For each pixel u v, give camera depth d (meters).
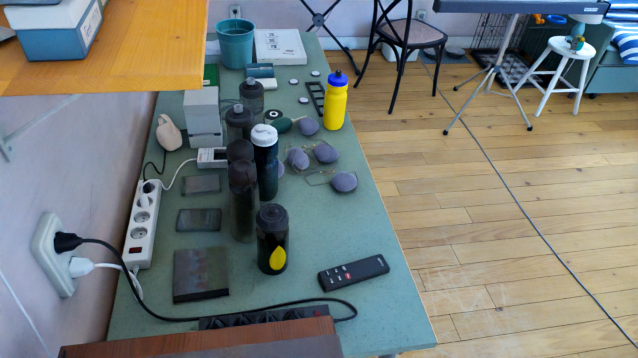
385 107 2.923
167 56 0.444
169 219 1.077
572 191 2.380
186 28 0.500
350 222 1.109
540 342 1.672
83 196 0.848
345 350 0.847
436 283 1.855
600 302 1.830
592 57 2.939
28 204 0.631
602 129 2.896
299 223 1.096
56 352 0.685
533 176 2.459
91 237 0.876
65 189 0.765
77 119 0.842
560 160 2.594
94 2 0.471
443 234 2.074
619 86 3.125
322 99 1.561
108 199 1.000
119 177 1.099
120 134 1.132
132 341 0.622
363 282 0.972
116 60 0.431
